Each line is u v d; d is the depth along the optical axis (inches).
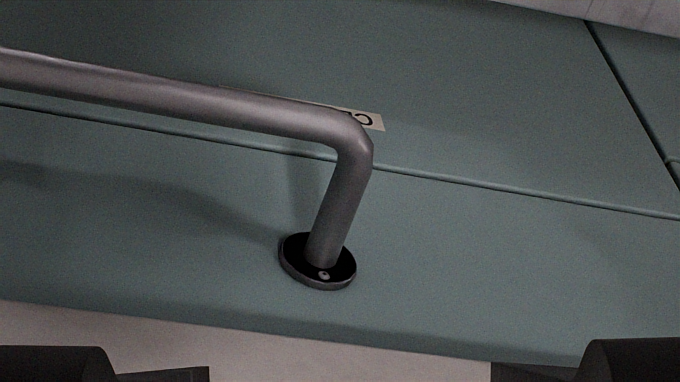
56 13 24.93
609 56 31.02
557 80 29.14
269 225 21.83
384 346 20.34
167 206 21.39
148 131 22.87
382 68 27.14
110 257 19.99
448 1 30.57
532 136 26.85
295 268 20.90
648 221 25.65
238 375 17.58
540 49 30.09
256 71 25.52
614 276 23.79
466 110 26.85
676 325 23.19
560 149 26.79
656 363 6.61
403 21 29.08
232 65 25.42
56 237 19.97
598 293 23.22
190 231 21.07
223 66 25.29
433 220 23.41
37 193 20.64
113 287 19.49
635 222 25.47
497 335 21.41
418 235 22.91
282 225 21.94
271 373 17.80
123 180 21.57
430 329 21.00
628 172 26.91
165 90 18.81
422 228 23.12
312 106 19.55
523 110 27.59
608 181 26.38
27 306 17.37
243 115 19.16
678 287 24.16
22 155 21.27
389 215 23.12
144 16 25.84
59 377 6.62
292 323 20.10
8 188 20.52
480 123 26.61
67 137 22.01
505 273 22.83
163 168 22.16
